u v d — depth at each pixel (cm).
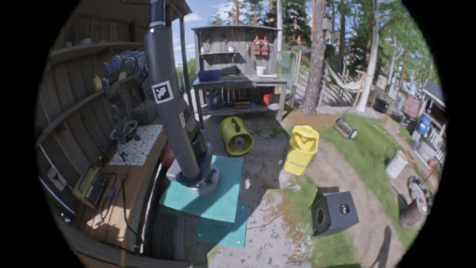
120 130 38.1
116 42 43.8
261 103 241.0
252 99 269.1
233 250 73.3
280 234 83.5
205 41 186.9
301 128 141.7
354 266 32.7
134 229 29.9
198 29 168.7
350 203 68.2
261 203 112.5
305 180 131.5
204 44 189.8
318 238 72.4
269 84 200.4
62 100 17.6
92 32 25.0
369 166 129.9
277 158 165.0
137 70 23.7
